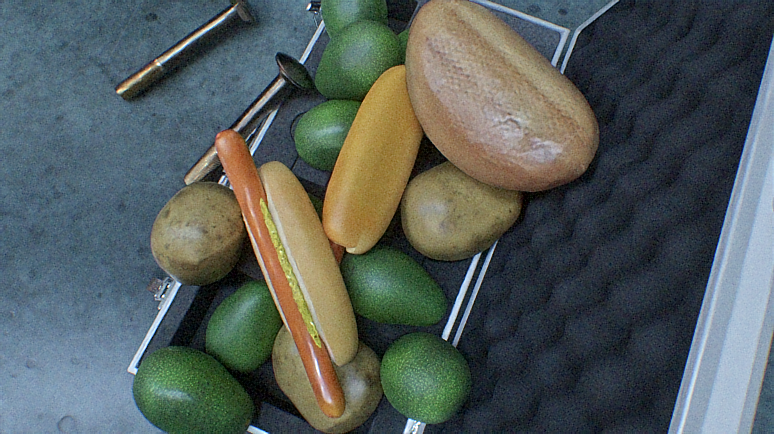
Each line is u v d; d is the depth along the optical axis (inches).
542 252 13.75
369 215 13.30
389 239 16.75
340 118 15.09
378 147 13.54
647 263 9.80
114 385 17.24
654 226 9.81
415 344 12.67
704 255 8.45
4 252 18.60
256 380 16.61
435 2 12.78
